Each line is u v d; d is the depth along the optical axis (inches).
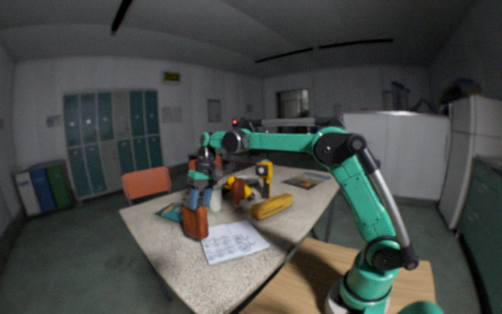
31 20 23.81
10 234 28.72
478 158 26.31
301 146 11.86
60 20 37.52
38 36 36.59
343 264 15.84
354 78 165.50
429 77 108.18
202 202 17.80
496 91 21.17
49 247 39.31
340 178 9.54
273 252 18.66
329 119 11.41
